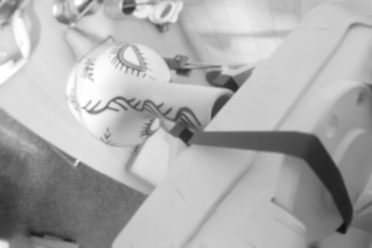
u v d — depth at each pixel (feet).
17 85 1.226
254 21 2.246
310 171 0.218
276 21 2.122
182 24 2.724
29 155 3.662
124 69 0.643
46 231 4.272
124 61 0.648
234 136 0.285
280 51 0.400
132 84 0.636
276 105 0.321
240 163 0.293
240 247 0.221
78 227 5.302
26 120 1.392
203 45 2.979
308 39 0.378
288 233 0.205
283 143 0.211
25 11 1.040
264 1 1.948
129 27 2.105
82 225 5.434
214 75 1.545
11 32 1.002
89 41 1.601
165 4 2.182
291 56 0.373
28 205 3.740
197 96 0.470
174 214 0.301
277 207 0.227
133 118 0.682
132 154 2.712
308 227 0.252
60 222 4.699
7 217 3.152
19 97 1.275
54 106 1.633
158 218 0.312
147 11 2.206
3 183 3.056
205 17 2.464
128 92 0.634
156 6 2.230
